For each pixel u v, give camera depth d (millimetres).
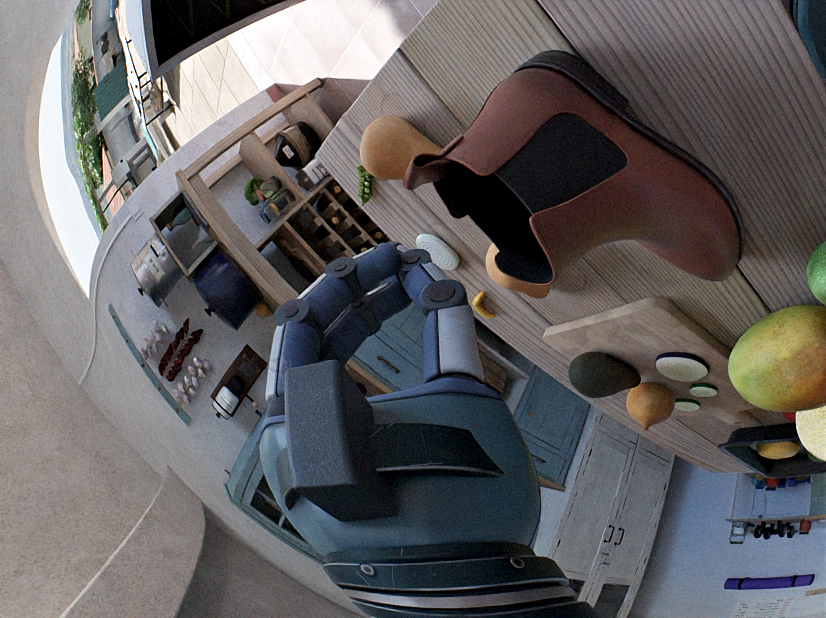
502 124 236
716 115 315
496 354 1866
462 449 66
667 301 448
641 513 1853
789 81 285
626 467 1986
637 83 319
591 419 2038
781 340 343
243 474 626
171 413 518
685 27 285
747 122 311
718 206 325
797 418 424
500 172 208
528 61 306
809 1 795
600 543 1525
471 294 575
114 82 2973
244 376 1088
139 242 872
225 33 999
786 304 411
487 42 333
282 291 1203
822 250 308
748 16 269
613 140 286
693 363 472
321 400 52
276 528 498
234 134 1254
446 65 357
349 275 126
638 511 1848
